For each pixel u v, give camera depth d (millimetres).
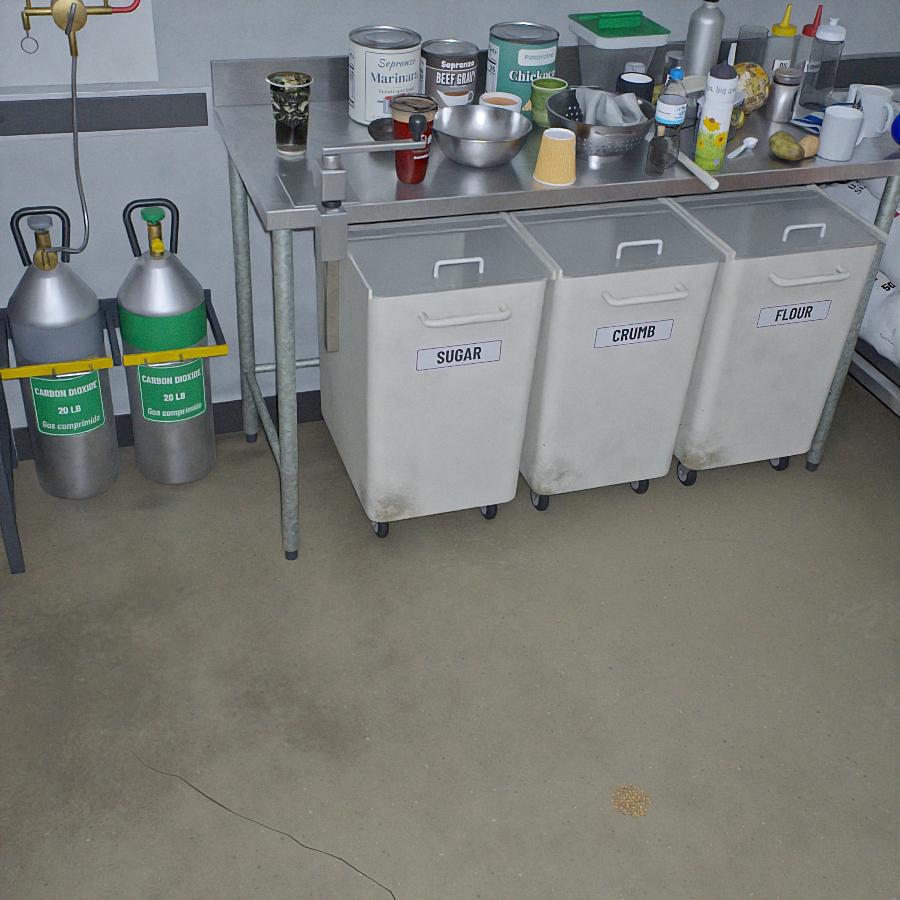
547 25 2817
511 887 2079
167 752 2277
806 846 2189
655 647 2593
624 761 2325
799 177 2567
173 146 2687
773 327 2777
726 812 2240
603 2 2831
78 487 2864
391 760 2292
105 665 2453
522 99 2665
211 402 2929
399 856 2117
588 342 2619
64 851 2087
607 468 2872
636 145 2488
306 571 2730
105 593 2631
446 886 2072
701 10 2711
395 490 2689
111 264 2798
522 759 2314
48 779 2211
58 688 2395
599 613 2672
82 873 2054
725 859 2154
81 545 2759
